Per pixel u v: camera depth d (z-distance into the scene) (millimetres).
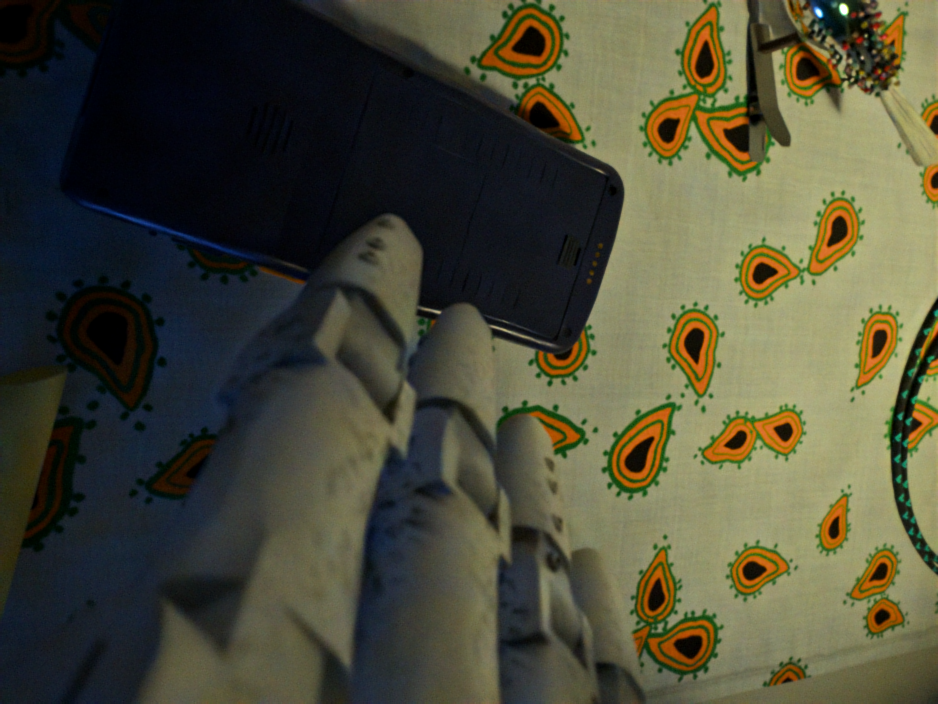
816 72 289
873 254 315
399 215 201
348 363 67
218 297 209
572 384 262
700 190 273
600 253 229
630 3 251
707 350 285
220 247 182
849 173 303
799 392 308
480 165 209
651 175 263
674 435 284
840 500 327
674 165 267
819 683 341
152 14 169
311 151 188
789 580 321
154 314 202
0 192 184
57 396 185
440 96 202
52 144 187
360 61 191
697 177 272
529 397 255
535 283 221
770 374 300
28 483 183
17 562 196
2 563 182
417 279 94
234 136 179
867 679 355
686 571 296
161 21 170
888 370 329
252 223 184
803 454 314
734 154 277
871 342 322
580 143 250
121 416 203
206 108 176
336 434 55
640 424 276
